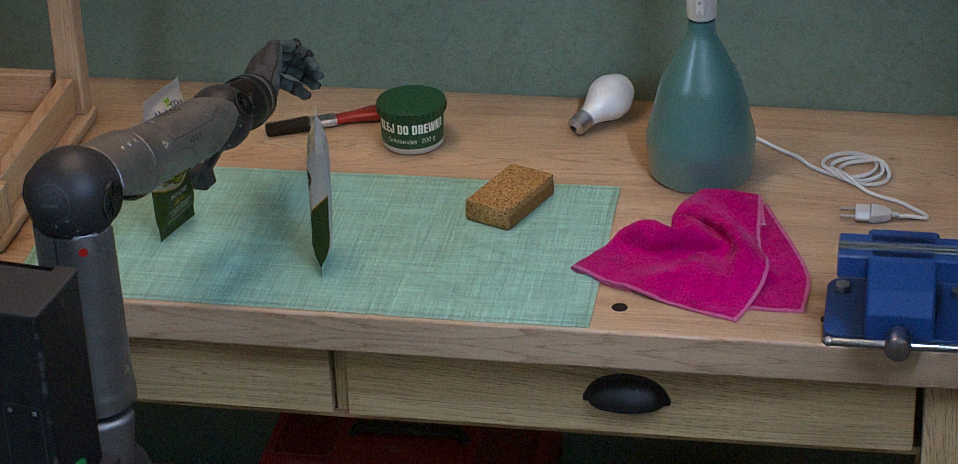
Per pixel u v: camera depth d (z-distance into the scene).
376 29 3.271
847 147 3.102
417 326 2.775
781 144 3.116
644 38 3.204
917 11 3.112
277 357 2.901
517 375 2.850
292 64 2.986
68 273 2.338
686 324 2.739
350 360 2.883
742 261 2.805
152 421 3.667
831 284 2.774
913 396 2.765
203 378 2.936
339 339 2.804
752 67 3.196
